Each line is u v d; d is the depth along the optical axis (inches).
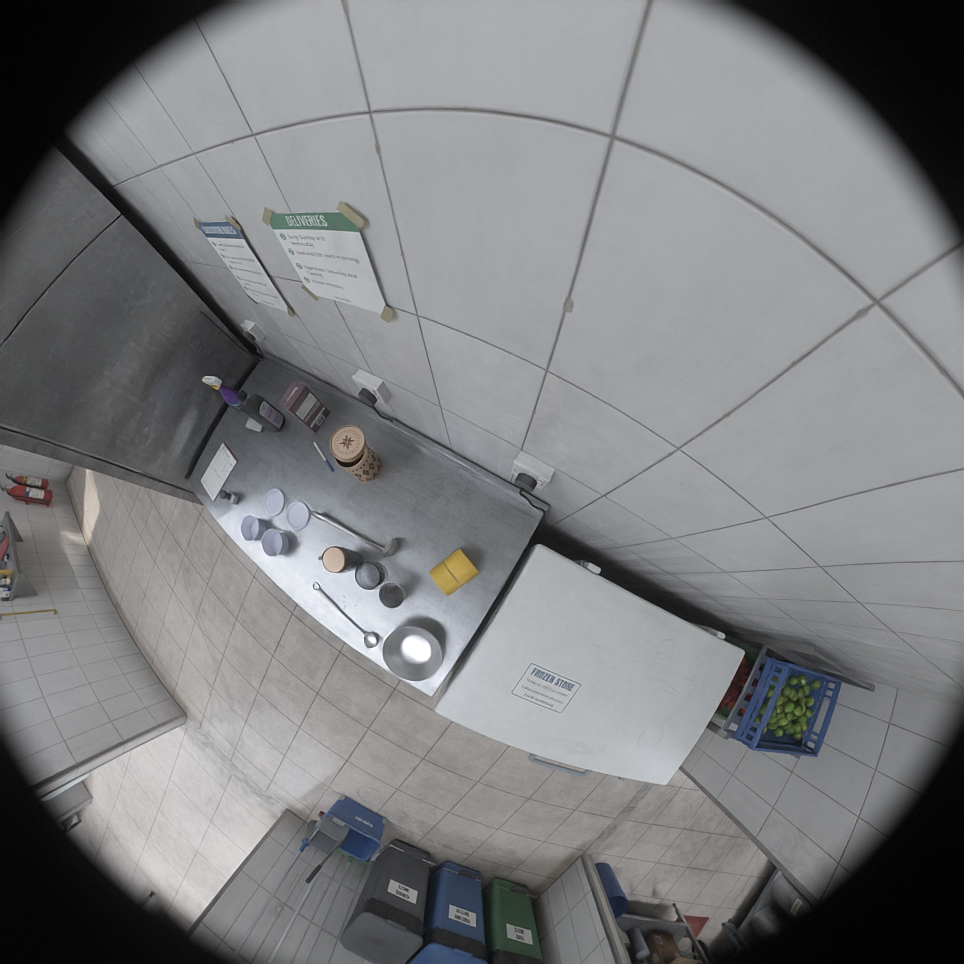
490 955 22.79
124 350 20.54
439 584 33.31
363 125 5.49
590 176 5.31
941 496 3.90
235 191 9.59
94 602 55.87
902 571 6.87
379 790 54.01
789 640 28.81
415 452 40.64
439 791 54.54
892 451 4.70
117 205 13.74
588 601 36.04
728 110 2.23
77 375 15.97
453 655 34.52
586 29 2.05
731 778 32.79
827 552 10.84
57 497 67.73
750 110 2.04
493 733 31.80
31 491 52.27
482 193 7.39
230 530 38.21
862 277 2.83
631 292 8.46
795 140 1.98
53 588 43.98
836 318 3.94
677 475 16.43
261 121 5.42
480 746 58.79
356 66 3.57
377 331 20.43
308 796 51.59
